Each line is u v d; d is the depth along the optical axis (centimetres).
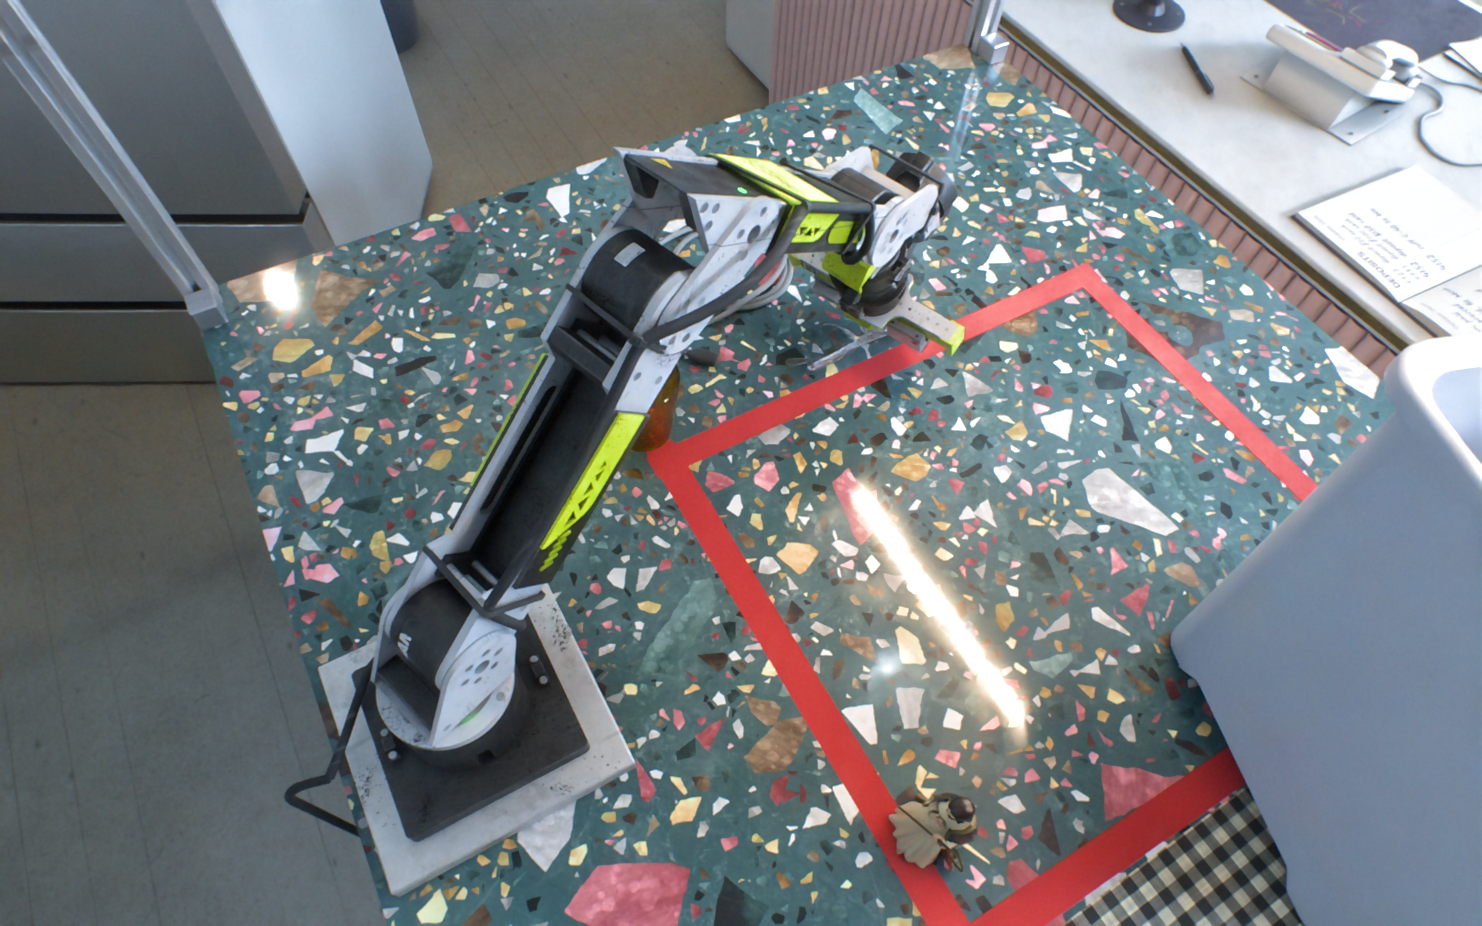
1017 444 85.1
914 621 74.9
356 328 90.0
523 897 62.5
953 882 64.0
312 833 141.8
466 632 52.9
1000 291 96.0
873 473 82.7
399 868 61.6
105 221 152.4
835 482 82.0
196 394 187.4
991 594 76.5
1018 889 63.9
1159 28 141.0
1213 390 89.6
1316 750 58.5
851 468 82.9
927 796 67.2
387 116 193.4
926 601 75.9
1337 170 124.0
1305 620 57.6
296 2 149.9
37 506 171.8
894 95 114.2
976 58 119.3
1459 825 48.5
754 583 76.2
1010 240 100.3
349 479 80.4
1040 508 81.3
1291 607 58.7
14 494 173.0
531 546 49.6
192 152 137.7
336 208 165.4
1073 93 137.8
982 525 80.1
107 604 161.4
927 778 67.9
